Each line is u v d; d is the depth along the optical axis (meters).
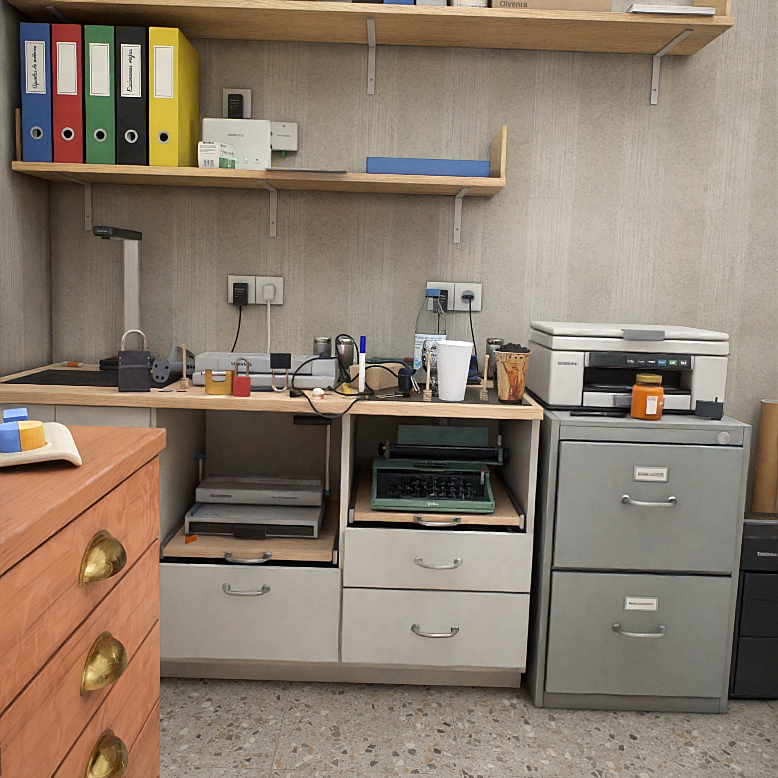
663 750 1.871
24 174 2.302
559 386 2.068
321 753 1.814
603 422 1.948
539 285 2.517
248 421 2.541
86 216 2.483
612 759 1.828
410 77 2.439
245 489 2.236
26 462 0.852
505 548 2.008
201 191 2.479
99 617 0.896
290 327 2.531
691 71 2.439
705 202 2.487
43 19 2.281
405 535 2.003
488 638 2.037
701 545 1.970
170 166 2.197
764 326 2.535
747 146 2.467
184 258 2.504
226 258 2.504
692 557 1.974
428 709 2.014
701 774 1.783
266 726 1.914
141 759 1.078
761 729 1.974
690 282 2.517
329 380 2.110
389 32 2.294
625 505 1.957
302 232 2.495
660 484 1.951
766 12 2.418
